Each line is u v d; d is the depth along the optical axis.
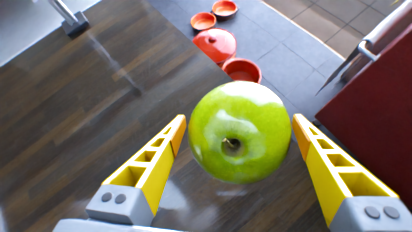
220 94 0.117
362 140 0.702
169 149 0.105
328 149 0.085
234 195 0.256
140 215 0.070
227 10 1.383
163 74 0.345
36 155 0.313
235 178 0.115
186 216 0.252
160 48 0.371
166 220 0.252
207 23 1.351
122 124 0.316
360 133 0.689
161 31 0.389
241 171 0.112
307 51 1.176
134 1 0.443
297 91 1.079
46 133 0.328
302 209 0.238
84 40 0.411
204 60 0.347
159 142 0.108
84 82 0.363
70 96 0.354
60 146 0.314
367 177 0.067
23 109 0.357
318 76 1.100
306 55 1.165
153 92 0.333
